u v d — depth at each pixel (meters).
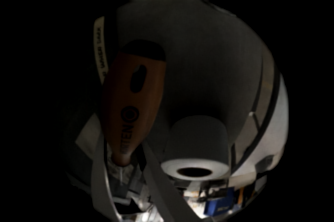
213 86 0.188
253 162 0.438
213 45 0.135
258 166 0.406
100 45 0.107
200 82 0.189
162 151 0.390
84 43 0.071
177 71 0.186
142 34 0.144
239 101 0.190
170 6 0.092
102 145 0.061
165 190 0.051
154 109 0.054
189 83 0.196
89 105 0.122
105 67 0.139
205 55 0.152
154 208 2.036
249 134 1.409
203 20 0.105
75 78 0.083
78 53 0.070
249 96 0.174
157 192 0.051
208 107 0.222
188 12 0.098
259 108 1.054
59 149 0.055
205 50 0.146
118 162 0.077
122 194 0.193
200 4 0.075
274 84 0.177
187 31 0.129
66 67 0.058
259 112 1.091
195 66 0.171
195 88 0.200
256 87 0.154
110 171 0.167
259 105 1.027
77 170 0.082
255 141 0.360
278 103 0.176
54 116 0.052
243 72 0.148
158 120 0.282
